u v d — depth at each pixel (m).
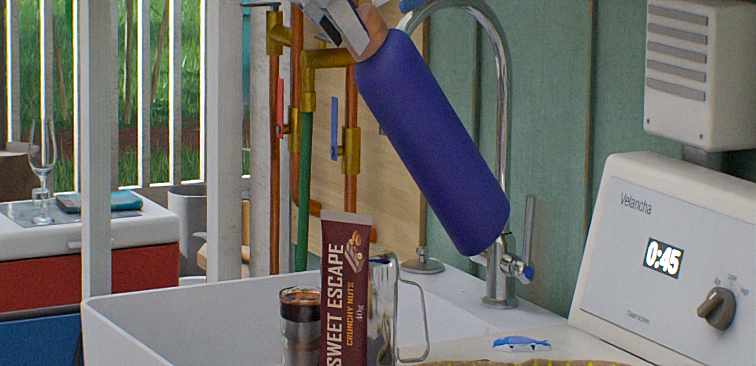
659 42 2.565
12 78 7.407
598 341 2.501
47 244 5.765
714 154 2.548
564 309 2.941
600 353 2.452
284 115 3.676
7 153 6.900
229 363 3.036
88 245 4.413
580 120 2.858
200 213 6.788
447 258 3.226
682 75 2.524
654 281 2.443
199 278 6.744
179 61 7.721
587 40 2.832
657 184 2.478
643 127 2.748
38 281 5.770
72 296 5.827
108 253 4.431
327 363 2.227
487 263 2.923
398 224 3.331
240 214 3.825
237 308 3.035
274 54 3.584
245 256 6.254
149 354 2.673
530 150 2.997
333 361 2.224
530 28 2.979
